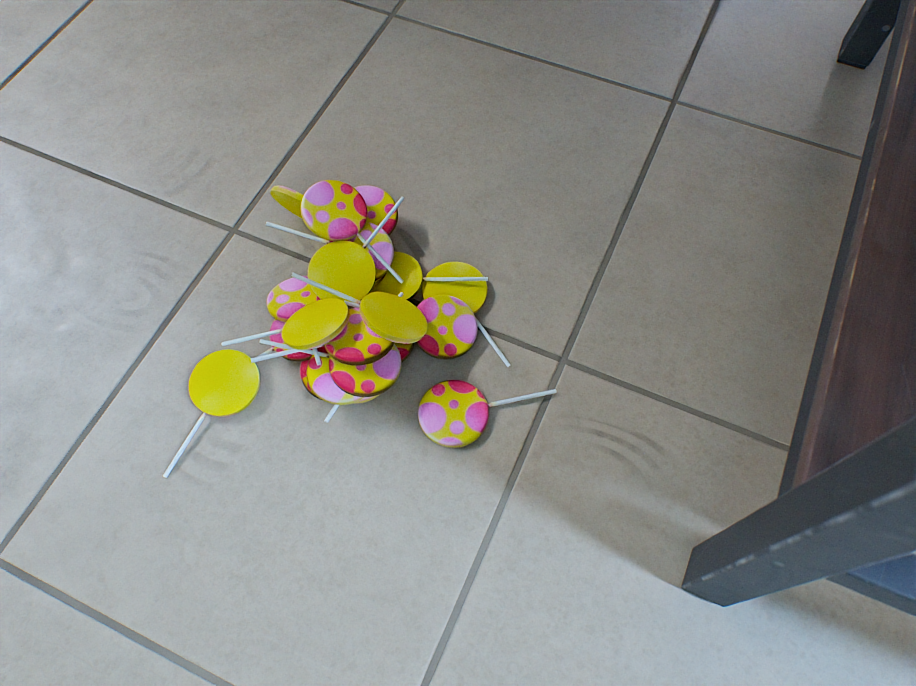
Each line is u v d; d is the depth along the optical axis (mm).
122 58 907
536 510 635
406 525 629
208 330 722
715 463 655
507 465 655
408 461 657
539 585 605
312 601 600
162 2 956
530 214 789
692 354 708
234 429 672
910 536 329
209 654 581
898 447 316
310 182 811
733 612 595
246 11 948
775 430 670
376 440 667
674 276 750
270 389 691
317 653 581
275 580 608
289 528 628
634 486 645
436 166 822
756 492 642
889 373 457
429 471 652
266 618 594
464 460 657
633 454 660
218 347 713
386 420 676
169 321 728
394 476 650
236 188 808
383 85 883
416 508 637
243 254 765
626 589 604
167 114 861
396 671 575
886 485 313
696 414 679
